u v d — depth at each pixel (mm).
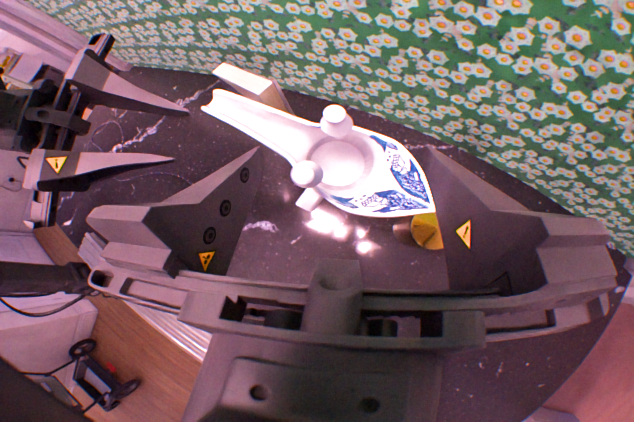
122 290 78
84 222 687
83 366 1547
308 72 392
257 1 238
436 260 366
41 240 2158
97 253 605
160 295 77
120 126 684
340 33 248
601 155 128
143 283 82
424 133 397
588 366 425
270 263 470
